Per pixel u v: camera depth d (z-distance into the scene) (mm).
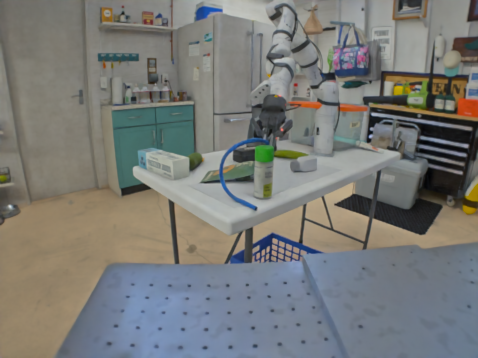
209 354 244
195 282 353
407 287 310
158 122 2749
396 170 2421
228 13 3421
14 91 2165
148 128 2693
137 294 323
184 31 2894
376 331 249
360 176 1073
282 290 339
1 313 1146
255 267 387
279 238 1492
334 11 3510
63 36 2319
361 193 2769
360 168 1080
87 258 1671
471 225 2094
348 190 2976
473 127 2155
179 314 296
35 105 2319
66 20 2294
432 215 2297
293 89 4349
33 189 2478
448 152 2352
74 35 2384
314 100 4116
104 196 2711
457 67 2387
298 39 1075
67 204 2481
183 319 288
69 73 2458
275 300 322
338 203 2605
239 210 693
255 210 692
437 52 2566
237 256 1326
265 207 718
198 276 365
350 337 246
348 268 359
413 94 2555
